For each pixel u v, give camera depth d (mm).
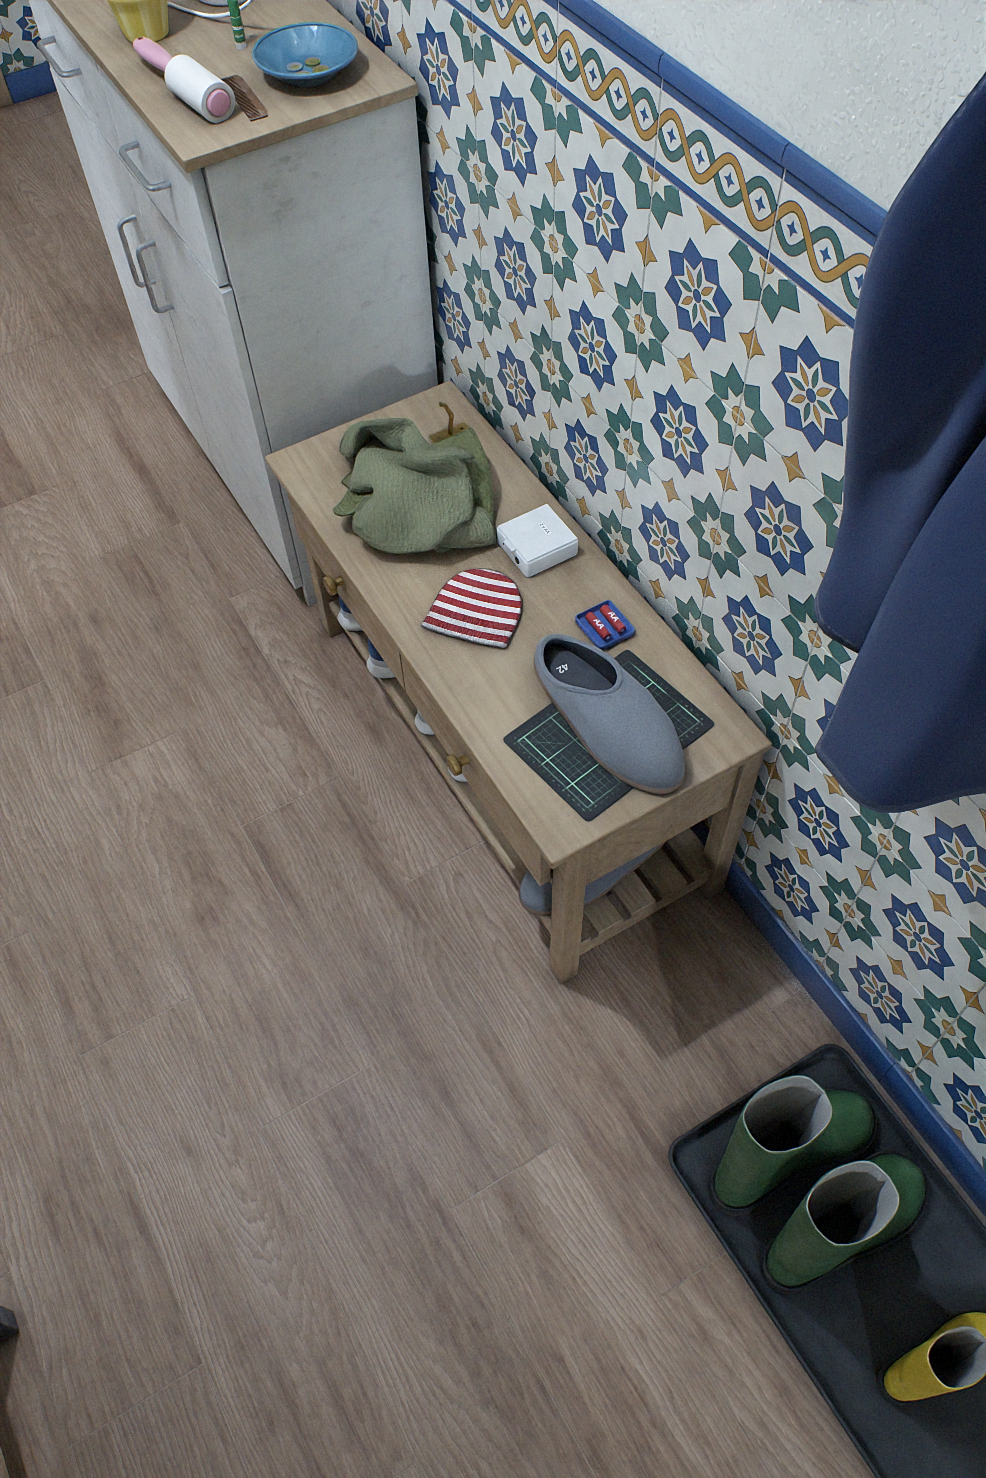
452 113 1647
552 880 1671
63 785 2156
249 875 2040
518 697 1667
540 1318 1638
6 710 2255
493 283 1773
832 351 1172
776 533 1403
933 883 1441
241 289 1774
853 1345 1603
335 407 2034
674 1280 1660
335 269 1834
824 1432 1552
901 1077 1732
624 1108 1796
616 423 1629
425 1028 1877
